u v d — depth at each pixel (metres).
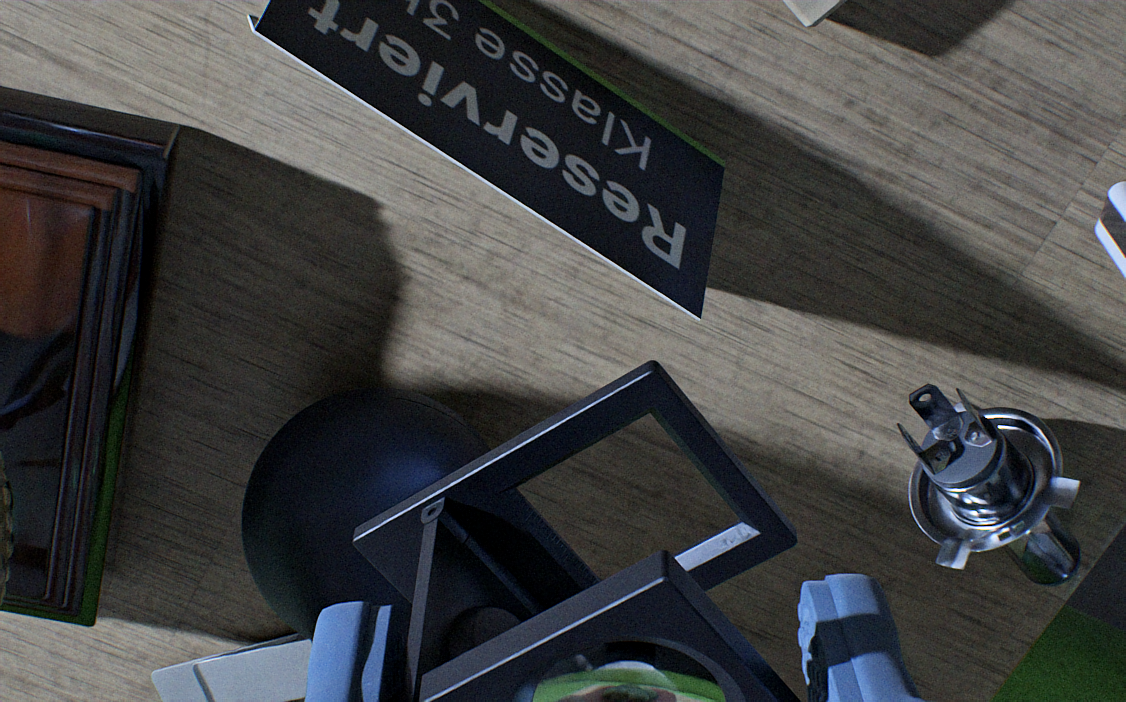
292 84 0.456
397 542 0.284
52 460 0.466
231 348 0.490
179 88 0.456
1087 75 0.458
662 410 0.268
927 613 0.533
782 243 0.478
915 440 0.506
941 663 0.541
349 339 0.489
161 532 0.516
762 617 0.533
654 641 0.235
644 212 0.432
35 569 0.481
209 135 0.462
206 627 0.532
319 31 0.400
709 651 0.234
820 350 0.493
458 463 0.455
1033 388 0.499
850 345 0.492
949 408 0.473
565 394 0.498
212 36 0.450
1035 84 0.459
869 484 0.513
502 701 0.240
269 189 0.469
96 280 0.446
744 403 0.500
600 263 0.480
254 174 0.467
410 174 0.468
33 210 0.434
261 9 0.447
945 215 0.475
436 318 0.487
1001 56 0.456
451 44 0.427
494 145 0.413
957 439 0.472
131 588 0.525
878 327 0.490
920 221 0.476
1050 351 0.494
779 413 0.502
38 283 0.443
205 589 0.525
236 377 0.494
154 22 0.448
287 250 0.477
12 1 0.445
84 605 0.499
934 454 0.473
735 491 0.276
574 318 0.487
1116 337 0.492
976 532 0.481
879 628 0.249
